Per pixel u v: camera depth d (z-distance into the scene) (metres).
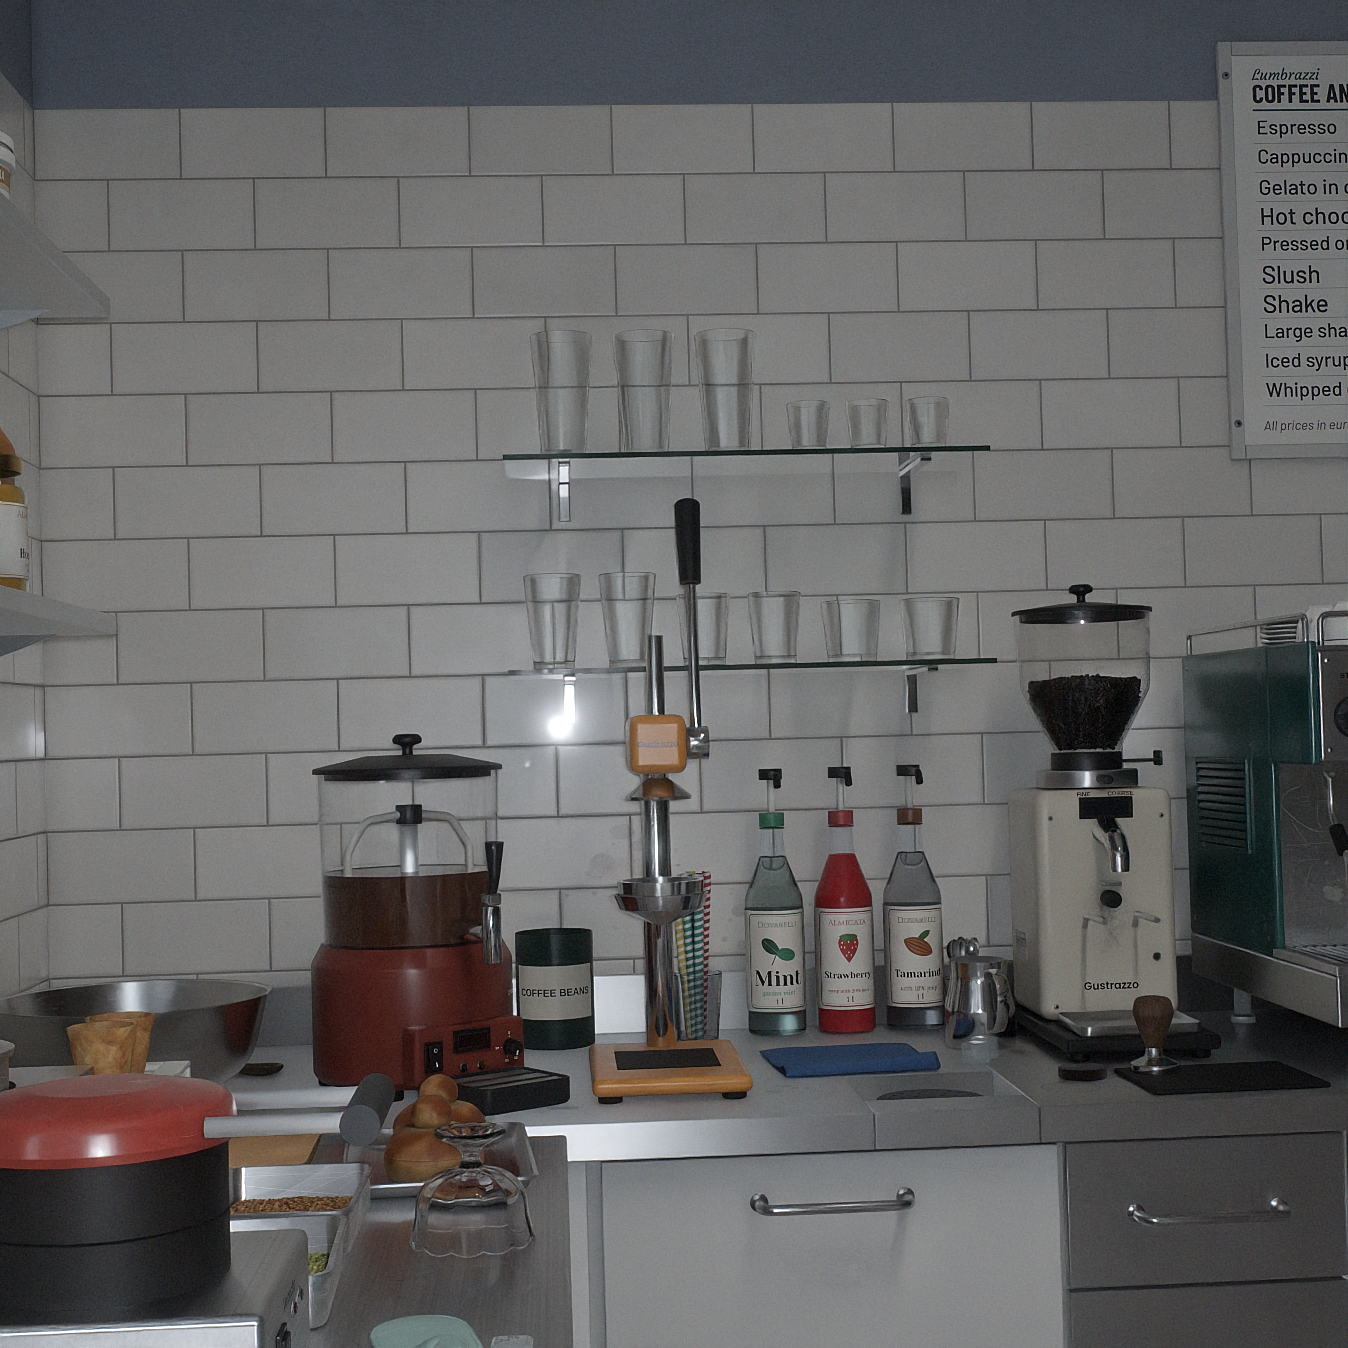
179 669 2.759
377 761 2.344
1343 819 2.466
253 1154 2.005
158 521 2.764
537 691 2.789
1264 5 2.883
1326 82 2.877
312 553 2.775
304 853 2.762
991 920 2.818
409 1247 1.633
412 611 2.781
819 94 2.839
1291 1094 2.186
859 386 2.830
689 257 2.821
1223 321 2.865
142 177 2.777
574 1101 2.261
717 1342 2.161
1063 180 2.857
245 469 2.773
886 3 2.849
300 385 2.781
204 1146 1.160
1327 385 2.863
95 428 2.762
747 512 2.815
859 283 2.834
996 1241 2.183
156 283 2.773
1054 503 2.842
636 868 2.790
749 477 2.816
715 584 2.809
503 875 2.778
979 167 2.850
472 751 2.781
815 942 2.722
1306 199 2.870
